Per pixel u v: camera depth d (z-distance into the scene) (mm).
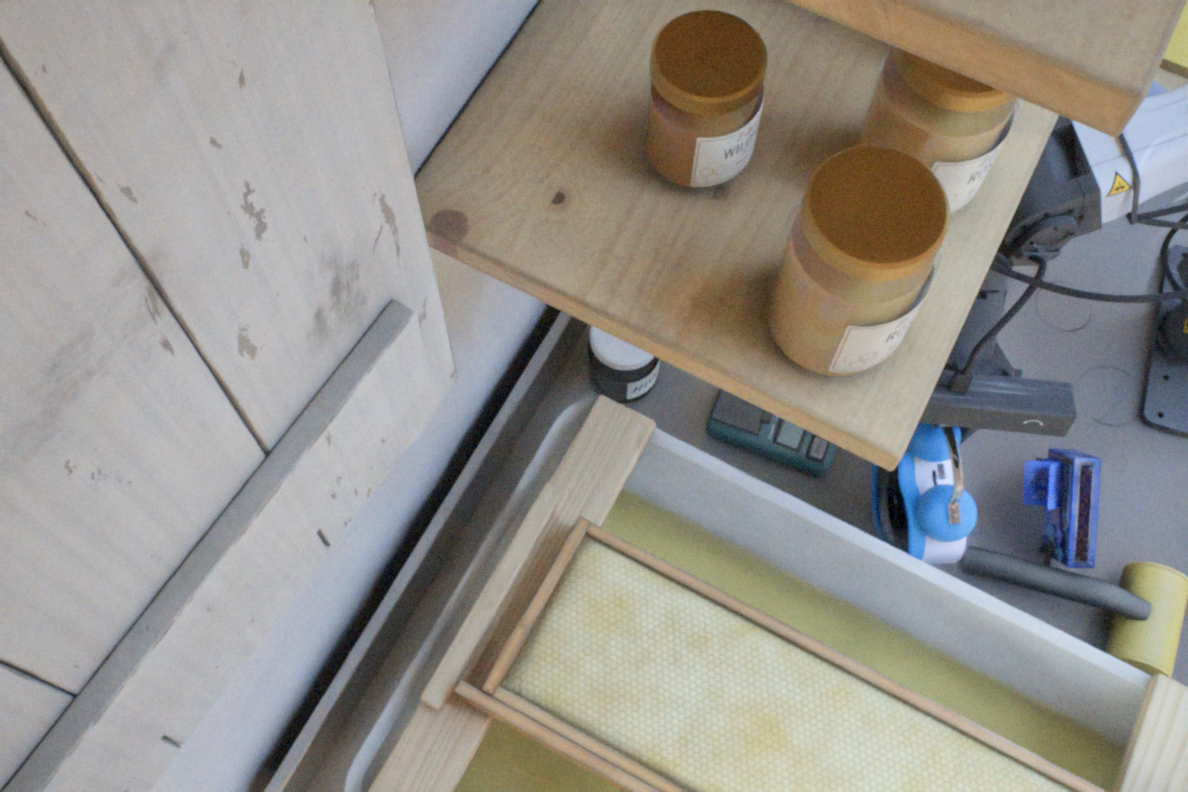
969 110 591
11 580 385
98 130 315
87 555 419
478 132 712
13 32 274
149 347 387
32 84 287
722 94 619
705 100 619
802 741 843
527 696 862
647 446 998
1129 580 1022
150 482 431
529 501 976
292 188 415
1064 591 1006
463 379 974
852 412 640
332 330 500
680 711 851
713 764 836
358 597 980
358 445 552
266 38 359
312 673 958
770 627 881
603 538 908
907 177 562
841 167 564
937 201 556
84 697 463
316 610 897
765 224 688
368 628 961
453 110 713
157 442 421
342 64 403
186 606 478
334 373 520
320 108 405
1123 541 1071
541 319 1114
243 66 356
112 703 463
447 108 704
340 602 942
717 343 656
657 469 1022
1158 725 880
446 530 1011
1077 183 782
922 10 371
